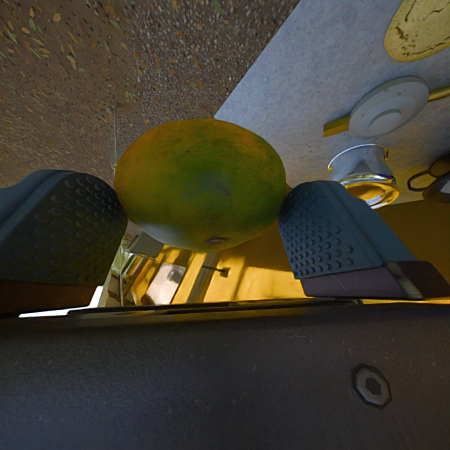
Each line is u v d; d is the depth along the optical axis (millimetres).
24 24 660
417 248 503
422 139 228
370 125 192
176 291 1640
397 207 603
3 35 714
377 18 141
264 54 179
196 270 1570
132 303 2963
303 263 61
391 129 201
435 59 156
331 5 140
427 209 536
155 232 60
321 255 52
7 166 2295
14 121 1280
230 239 65
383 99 176
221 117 262
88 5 567
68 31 649
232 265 1177
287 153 303
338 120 218
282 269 835
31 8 607
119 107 918
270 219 62
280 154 309
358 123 203
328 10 143
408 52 151
